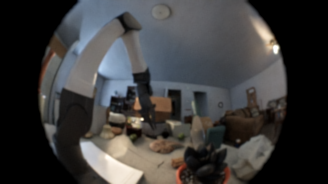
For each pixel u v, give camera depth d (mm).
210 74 2476
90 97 72
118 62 2014
